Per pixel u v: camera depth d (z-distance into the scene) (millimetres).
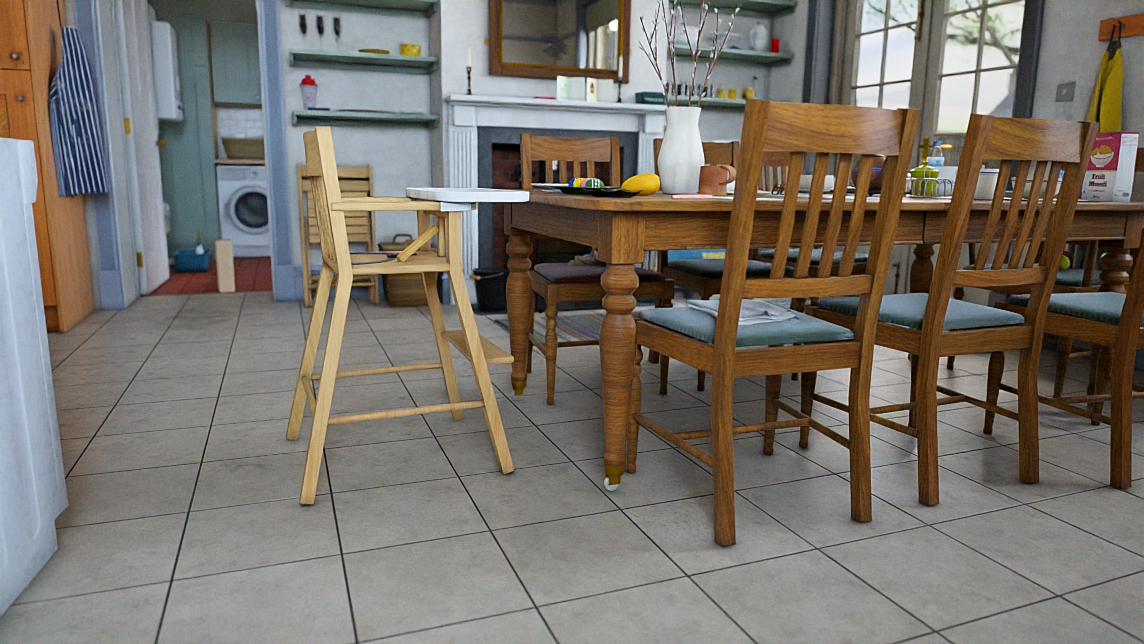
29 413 1498
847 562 1608
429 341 3655
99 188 3896
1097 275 2858
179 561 1567
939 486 2013
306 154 1922
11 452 1418
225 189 6789
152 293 4927
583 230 1954
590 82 4657
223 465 2083
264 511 1807
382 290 4902
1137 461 2207
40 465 1537
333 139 4642
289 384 2883
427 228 2257
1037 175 1796
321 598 1442
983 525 1787
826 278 1644
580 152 3056
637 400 2026
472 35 4445
